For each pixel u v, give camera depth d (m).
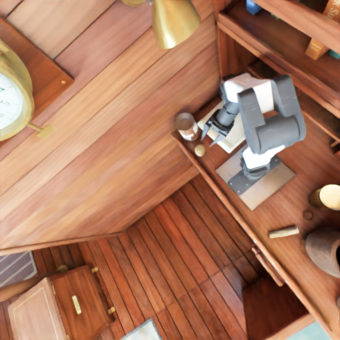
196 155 0.820
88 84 0.478
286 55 0.442
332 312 0.575
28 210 0.743
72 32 0.377
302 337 0.916
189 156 0.797
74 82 0.437
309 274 0.611
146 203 1.525
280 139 0.348
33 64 0.366
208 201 1.620
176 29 0.312
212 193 1.625
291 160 0.702
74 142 0.602
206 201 1.625
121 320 1.614
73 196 0.845
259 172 0.645
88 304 1.524
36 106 0.430
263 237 0.673
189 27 0.314
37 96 0.414
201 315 1.447
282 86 0.334
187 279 1.529
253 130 0.351
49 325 1.292
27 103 0.350
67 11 0.349
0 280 2.108
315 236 0.558
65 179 0.721
